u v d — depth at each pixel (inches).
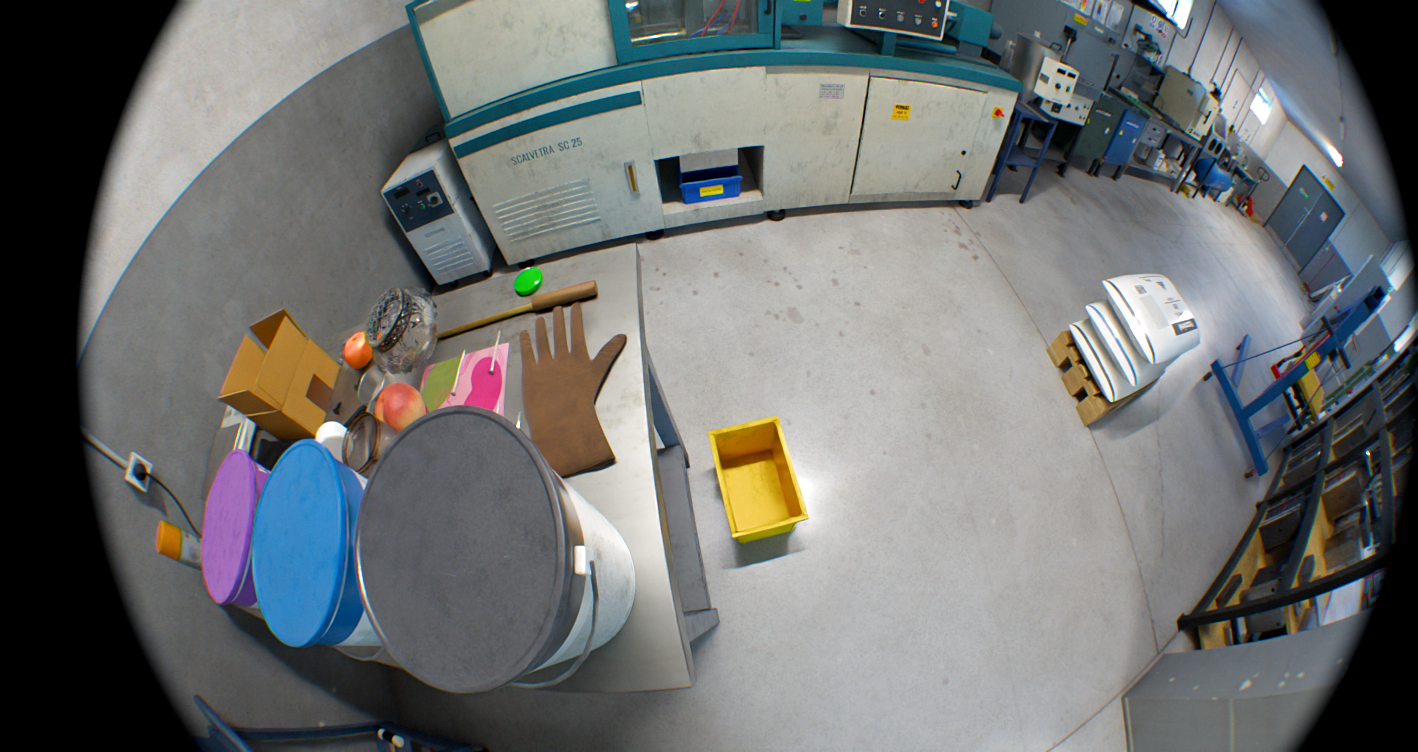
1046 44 50.00
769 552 44.94
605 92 47.33
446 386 18.64
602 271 22.99
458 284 70.11
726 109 54.37
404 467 8.37
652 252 72.00
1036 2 56.87
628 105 50.08
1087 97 70.83
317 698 15.07
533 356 19.39
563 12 37.13
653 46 44.49
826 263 70.04
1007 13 68.20
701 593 34.86
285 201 25.95
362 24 31.17
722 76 49.54
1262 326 66.63
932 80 53.72
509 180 53.99
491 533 7.69
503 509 8.04
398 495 7.91
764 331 62.13
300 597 5.41
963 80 53.08
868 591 41.81
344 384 18.67
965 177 73.15
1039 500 46.05
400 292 16.76
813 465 50.84
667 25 53.91
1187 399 52.72
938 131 62.38
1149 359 36.63
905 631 38.63
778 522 38.85
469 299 22.26
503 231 61.49
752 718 33.51
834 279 67.96
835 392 56.45
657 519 15.51
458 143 45.14
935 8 40.64
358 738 17.04
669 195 72.13
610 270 23.01
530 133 48.78
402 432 8.88
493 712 30.52
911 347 60.45
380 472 8.20
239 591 4.63
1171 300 39.12
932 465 50.19
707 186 67.82
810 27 59.96
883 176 70.24
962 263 71.07
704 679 36.29
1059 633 34.91
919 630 38.50
